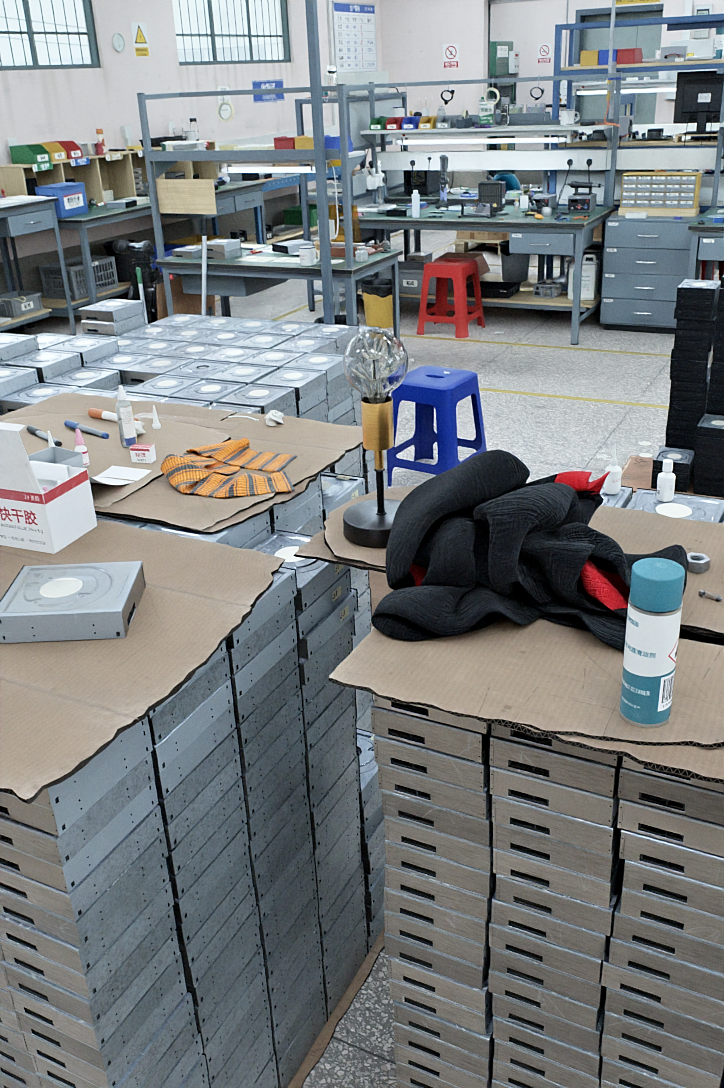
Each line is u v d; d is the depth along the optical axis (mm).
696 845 1076
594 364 5879
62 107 7544
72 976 1185
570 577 1236
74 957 1164
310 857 1686
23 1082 1459
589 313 6472
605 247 6352
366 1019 1884
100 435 1983
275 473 1764
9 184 6971
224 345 3220
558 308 6601
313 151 4688
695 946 1134
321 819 1697
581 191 6738
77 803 1100
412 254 7597
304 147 4760
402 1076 1480
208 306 5918
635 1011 1217
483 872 1237
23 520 1525
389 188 7532
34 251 7523
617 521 1530
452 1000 1360
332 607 1599
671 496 1612
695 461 3984
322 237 4772
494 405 5255
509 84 14065
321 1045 1832
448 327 6880
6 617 1268
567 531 1330
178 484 1719
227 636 1286
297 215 10151
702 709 1081
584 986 1239
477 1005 1340
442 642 1233
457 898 1278
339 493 1942
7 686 1195
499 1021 1335
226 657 1337
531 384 5569
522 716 1084
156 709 1211
